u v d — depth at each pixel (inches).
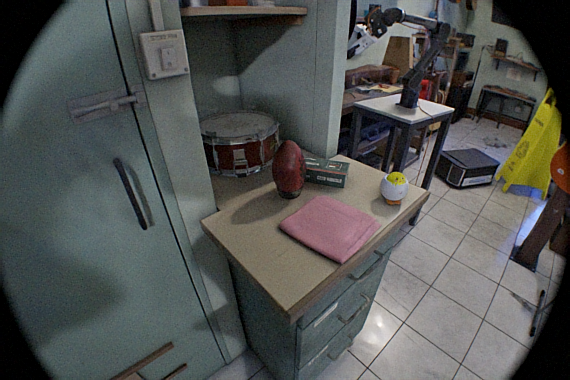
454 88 127.73
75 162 15.34
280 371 34.35
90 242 18.13
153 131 17.93
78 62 13.12
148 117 17.27
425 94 91.92
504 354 38.72
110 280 20.55
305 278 18.31
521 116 131.19
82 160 15.59
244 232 22.41
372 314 48.21
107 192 17.58
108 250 19.40
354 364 40.73
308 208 24.47
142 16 14.30
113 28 13.51
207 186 23.36
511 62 123.43
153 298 24.58
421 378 37.90
